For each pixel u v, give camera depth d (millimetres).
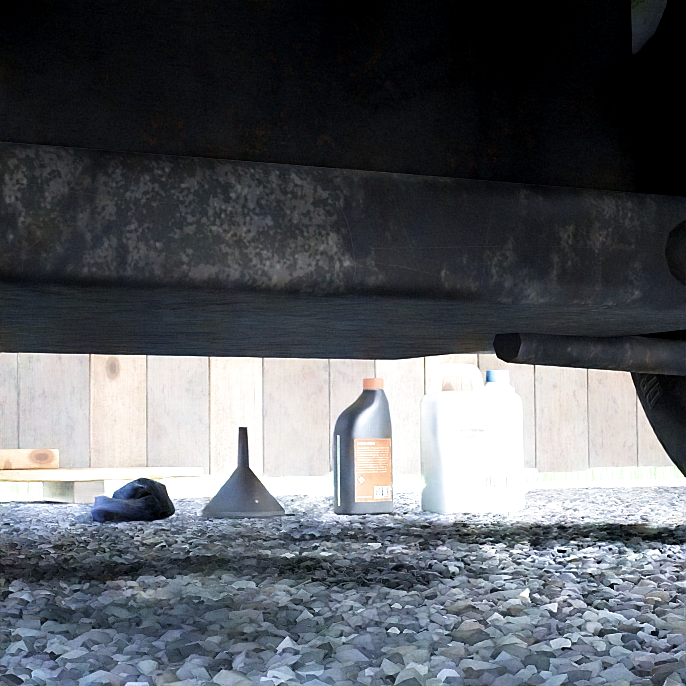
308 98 1389
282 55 1380
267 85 1371
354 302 1281
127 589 1332
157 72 1325
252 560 1653
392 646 945
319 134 1391
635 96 2100
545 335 1661
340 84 1404
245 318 1429
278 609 1185
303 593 1267
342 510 2795
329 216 1221
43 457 3607
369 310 1357
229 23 1358
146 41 1323
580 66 1525
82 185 1132
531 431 4473
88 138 1294
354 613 1147
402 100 1432
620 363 1740
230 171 1188
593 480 5562
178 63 1335
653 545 1842
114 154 1153
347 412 2818
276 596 1261
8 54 1268
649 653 891
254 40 1368
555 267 1315
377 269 1238
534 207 1309
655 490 4144
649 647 961
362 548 1860
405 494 3963
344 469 2796
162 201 1159
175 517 2800
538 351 1652
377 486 2818
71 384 3870
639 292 1355
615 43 1546
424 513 2844
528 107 1494
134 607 1197
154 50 1325
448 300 1284
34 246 1113
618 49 1547
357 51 1414
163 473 3590
